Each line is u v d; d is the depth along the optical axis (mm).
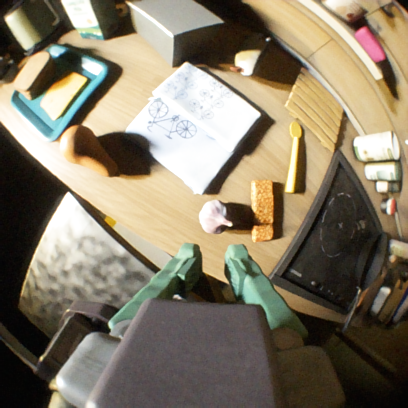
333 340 1524
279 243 341
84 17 133
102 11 138
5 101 180
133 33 236
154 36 207
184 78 257
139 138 263
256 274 106
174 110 271
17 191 827
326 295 396
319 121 311
